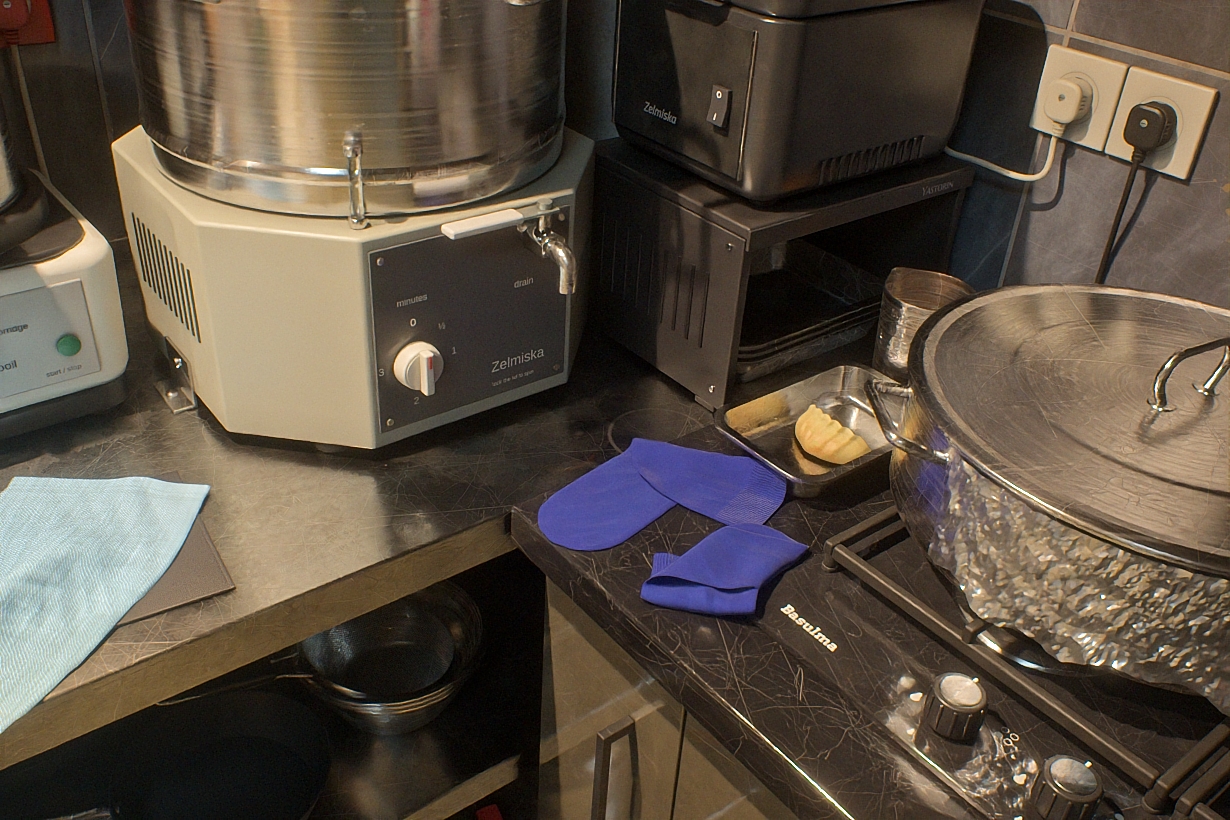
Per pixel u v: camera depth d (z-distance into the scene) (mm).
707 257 1029
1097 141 1084
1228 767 693
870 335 1245
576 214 1011
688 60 990
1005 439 766
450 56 860
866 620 826
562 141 1057
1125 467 741
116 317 986
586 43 1190
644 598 837
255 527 905
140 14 872
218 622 812
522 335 1024
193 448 992
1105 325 915
